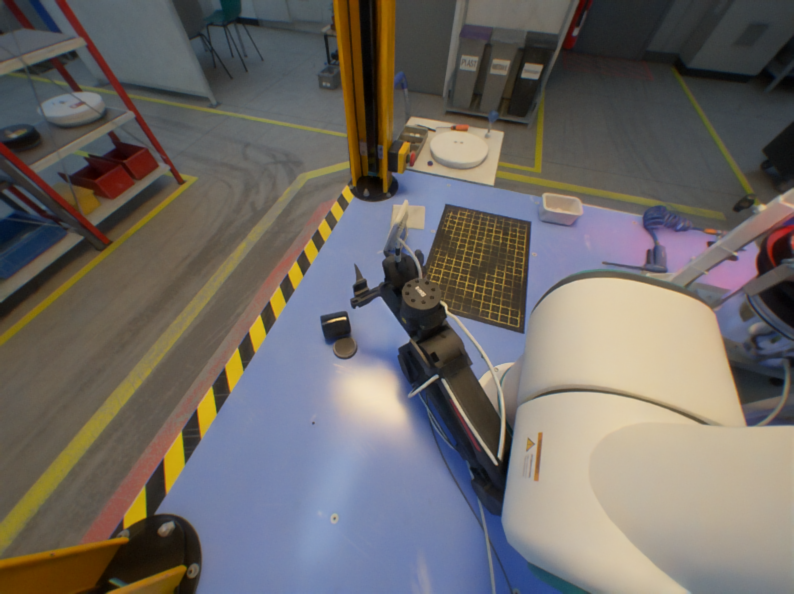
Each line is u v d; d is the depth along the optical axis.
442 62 3.150
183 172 2.485
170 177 2.443
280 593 0.465
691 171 2.601
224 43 4.343
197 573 0.472
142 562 0.472
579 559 0.232
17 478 1.230
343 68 0.751
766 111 3.305
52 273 1.851
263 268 1.898
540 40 2.509
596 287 0.366
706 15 3.667
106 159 2.034
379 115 0.888
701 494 0.194
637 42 4.019
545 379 0.344
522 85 2.772
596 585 0.224
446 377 0.431
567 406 0.307
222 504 0.529
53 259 1.737
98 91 3.357
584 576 0.228
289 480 0.551
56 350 1.557
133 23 2.747
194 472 0.557
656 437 0.236
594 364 0.309
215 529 0.509
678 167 2.635
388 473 0.560
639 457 0.234
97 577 0.456
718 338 0.327
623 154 2.746
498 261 0.869
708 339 0.317
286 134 2.868
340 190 2.375
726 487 0.185
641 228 0.964
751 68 3.608
